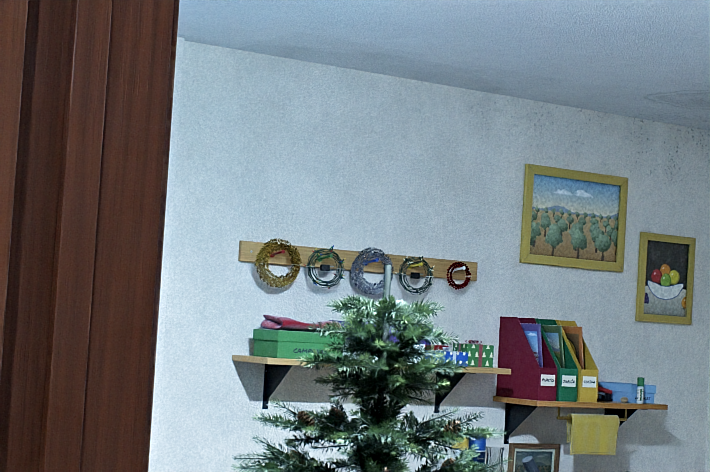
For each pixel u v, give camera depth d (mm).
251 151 4977
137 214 1108
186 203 4841
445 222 5407
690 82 5080
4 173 1009
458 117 5451
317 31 4580
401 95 5315
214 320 4885
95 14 1082
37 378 1062
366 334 3105
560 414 5680
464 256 5450
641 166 5941
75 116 1071
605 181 5805
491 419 5499
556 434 5666
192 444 4831
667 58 4686
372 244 5231
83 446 1080
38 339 1063
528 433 5592
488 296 5505
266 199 5003
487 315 5501
